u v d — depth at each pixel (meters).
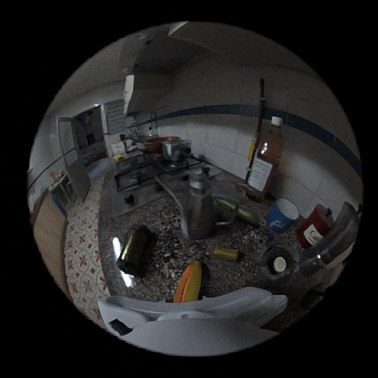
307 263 0.094
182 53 0.188
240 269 0.160
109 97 1.212
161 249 0.200
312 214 0.154
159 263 0.172
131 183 0.404
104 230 0.212
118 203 0.300
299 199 0.262
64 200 1.180
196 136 0.619
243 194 0.366
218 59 0.213
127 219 0.258
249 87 0.236
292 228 0.221
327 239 0.066
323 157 0.136
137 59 0.153
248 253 0.188
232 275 0.151
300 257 0.132
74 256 0.496
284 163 0.281
